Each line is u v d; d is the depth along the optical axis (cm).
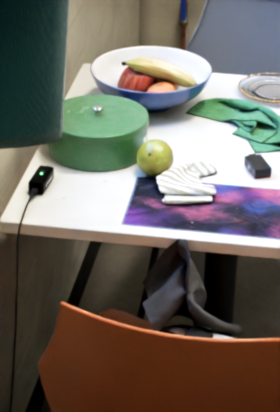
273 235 193.8
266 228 195.8
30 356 248.4
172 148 222.6
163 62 235.9
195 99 243.6
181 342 157.9
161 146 208.9
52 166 215.0
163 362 161.6
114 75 243.9
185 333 190.3
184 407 166.8
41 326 257.2
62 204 202.2
